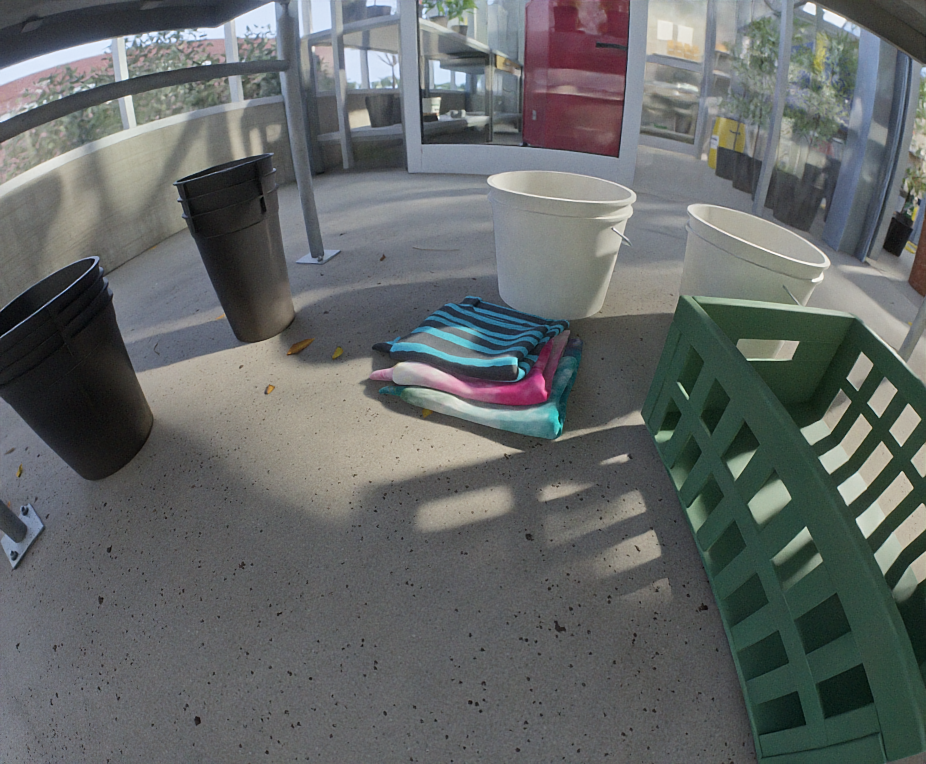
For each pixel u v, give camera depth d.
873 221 1.016
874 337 0.303
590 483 0.383
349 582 0.306
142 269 0.969
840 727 0.101
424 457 0.413
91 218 0.869
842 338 0.353
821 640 0.208
